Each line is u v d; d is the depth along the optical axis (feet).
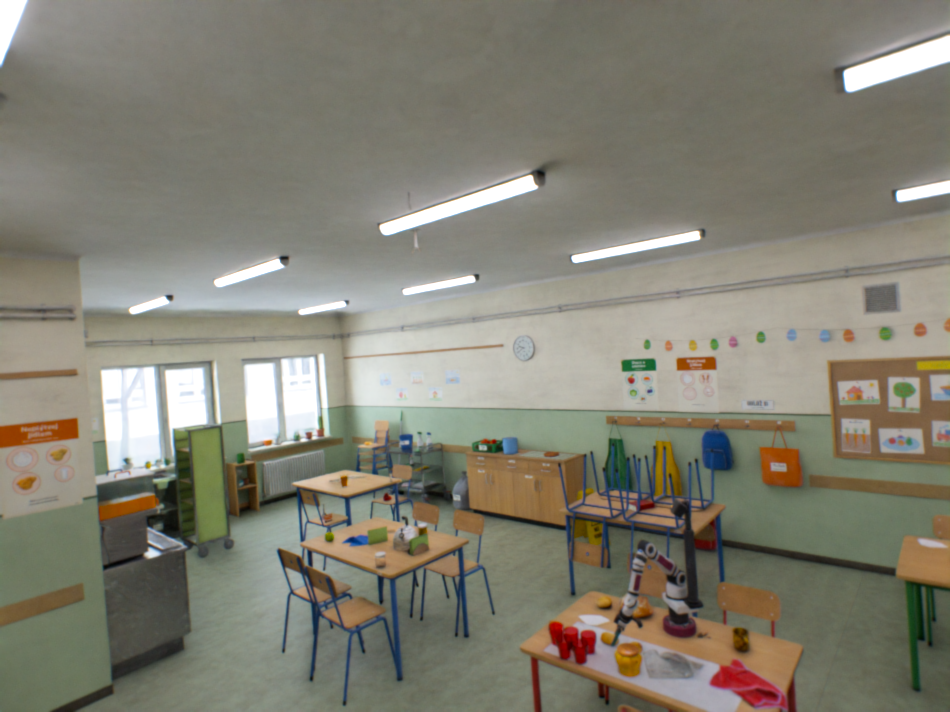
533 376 23.659
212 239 11.879
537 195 10.284
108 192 8.403
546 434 23.370
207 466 21.634
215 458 21.881
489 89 5.983
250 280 17.779
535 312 23.216
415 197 9.842
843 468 16.295
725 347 18.335
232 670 13.184
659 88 6.254
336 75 5.460
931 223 14.665
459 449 26.839
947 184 11.258
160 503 24.170
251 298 22.368
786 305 17.062
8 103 5.463
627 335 20.655
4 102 5.389
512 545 20.231
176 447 22.266
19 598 11.418
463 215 11.378
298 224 11.139
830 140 8.418
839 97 6.857
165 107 5.861
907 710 10.174
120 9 4.250
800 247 16.724
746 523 18.195
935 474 14.892
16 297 11.622
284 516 26.356
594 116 6.895
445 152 7.755
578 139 7.628
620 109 6.743
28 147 6.604
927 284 14.788
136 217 9.829
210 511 21.635
